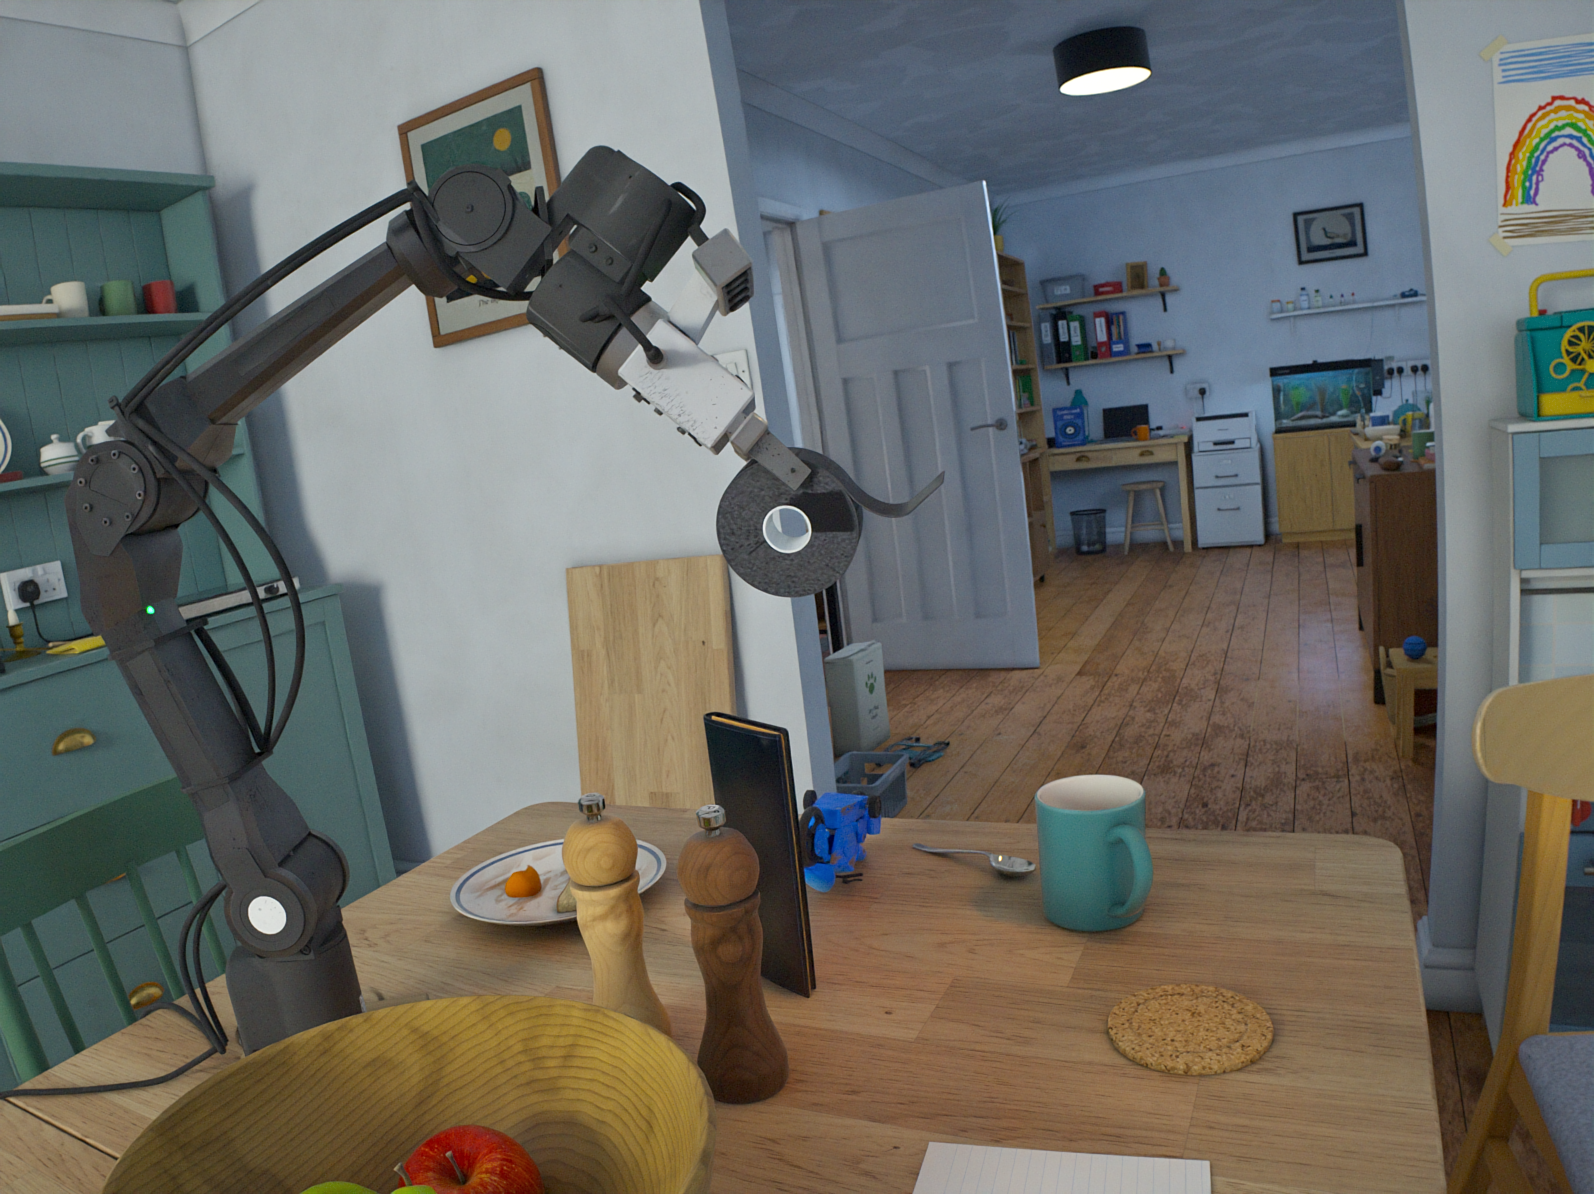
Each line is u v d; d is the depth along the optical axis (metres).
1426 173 1.434
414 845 3.099
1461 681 1.589
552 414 2.470
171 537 0.728
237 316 2.963
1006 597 4.546
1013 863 0.905
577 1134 0.564
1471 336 1.460
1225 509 6.587
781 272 4.745
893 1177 0.557
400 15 2.404
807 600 2.332
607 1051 0.564
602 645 2.493
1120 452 6.890
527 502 2.572
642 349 0.604
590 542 2.503
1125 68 3.846
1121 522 7.518
